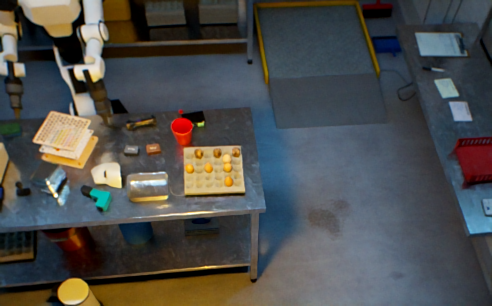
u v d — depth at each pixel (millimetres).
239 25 3945
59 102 3766
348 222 3447
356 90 3965
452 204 3572
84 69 2304
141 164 2491
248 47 3931
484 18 3068
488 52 3000
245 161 2541
